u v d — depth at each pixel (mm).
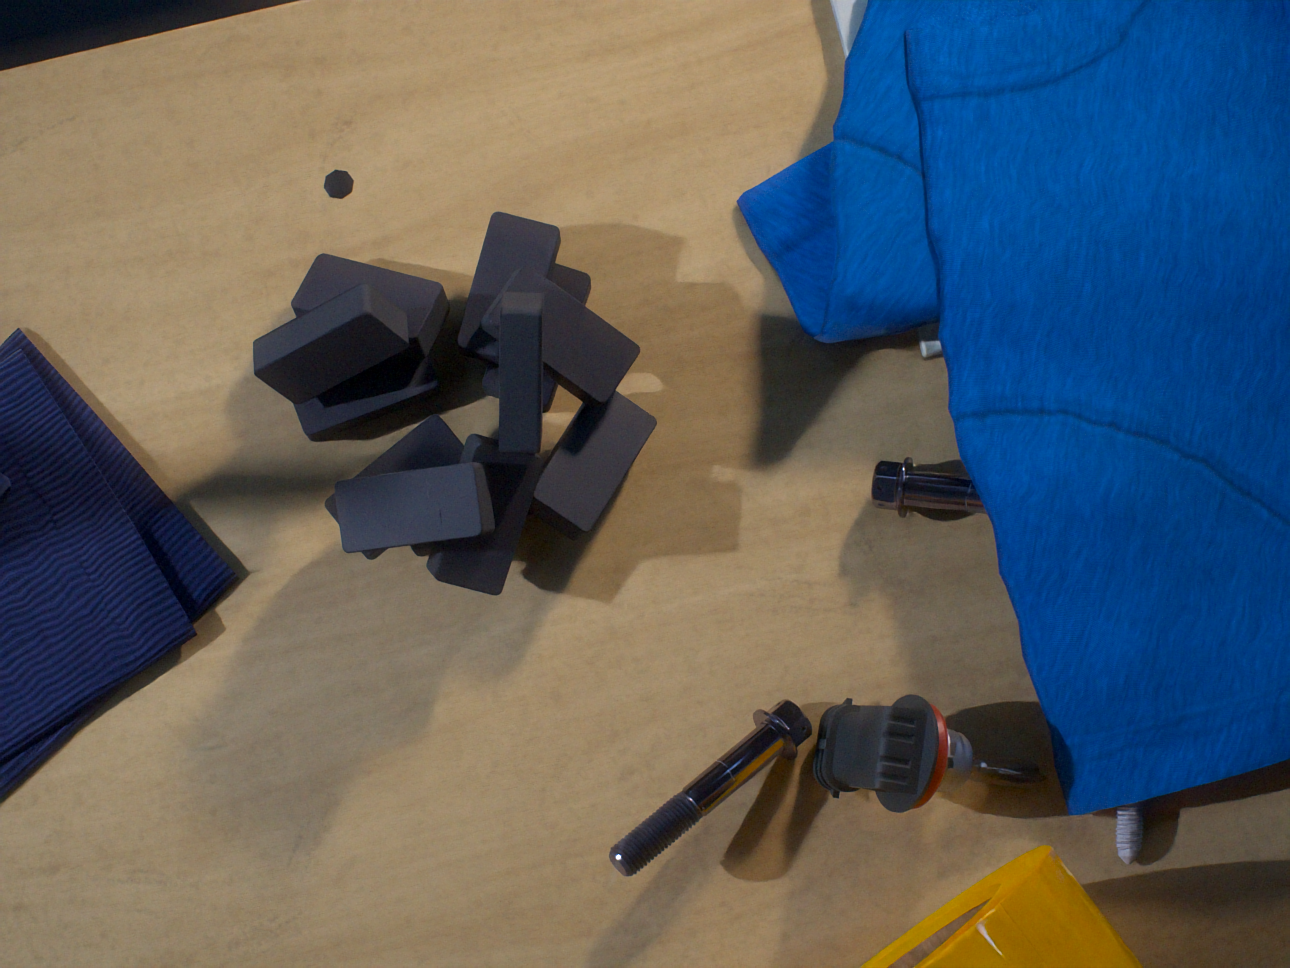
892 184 733
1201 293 727
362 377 736
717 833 729
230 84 760
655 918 726
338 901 726
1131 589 715
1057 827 730
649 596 739
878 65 743
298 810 730
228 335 749
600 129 758
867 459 745
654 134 758
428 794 731
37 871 727
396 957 724
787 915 726
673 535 741
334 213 755
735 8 764
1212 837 729
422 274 752
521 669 736
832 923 726
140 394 747
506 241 731
